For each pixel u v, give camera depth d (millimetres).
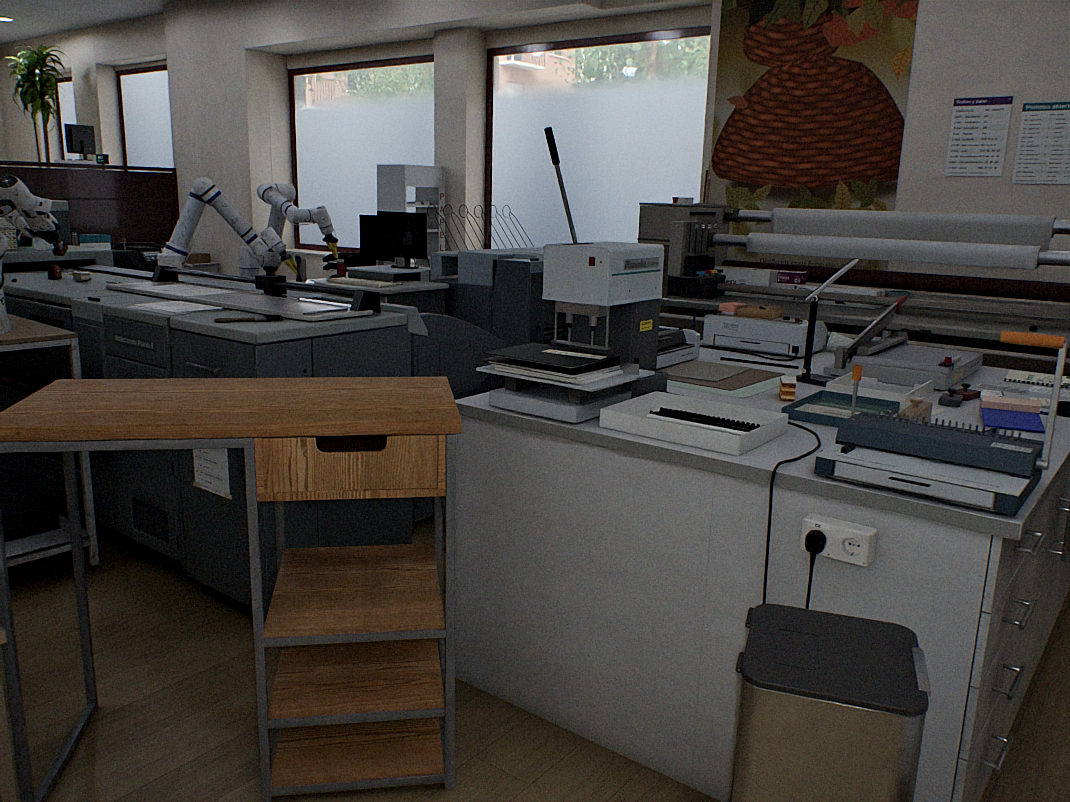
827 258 5525
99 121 10591
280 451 1994
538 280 5340
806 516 1949
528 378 2411
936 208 5101
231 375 2906
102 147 10651
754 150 5697
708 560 2153
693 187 6296
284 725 2154
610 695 2414
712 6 5718
